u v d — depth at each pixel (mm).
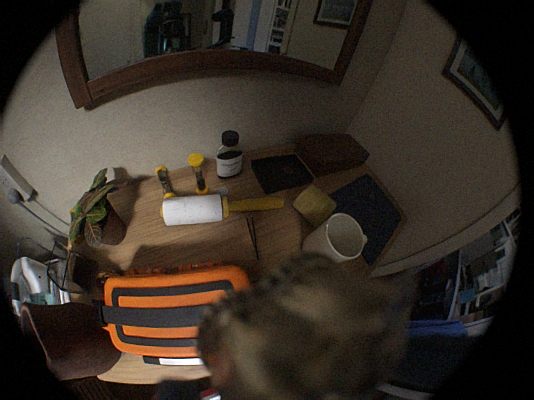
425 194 303
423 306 800
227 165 306
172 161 325
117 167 249
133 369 95
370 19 112
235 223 293
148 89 169
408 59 162
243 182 351
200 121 276
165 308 124
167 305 128
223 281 154
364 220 337
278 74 247
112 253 210
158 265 223
